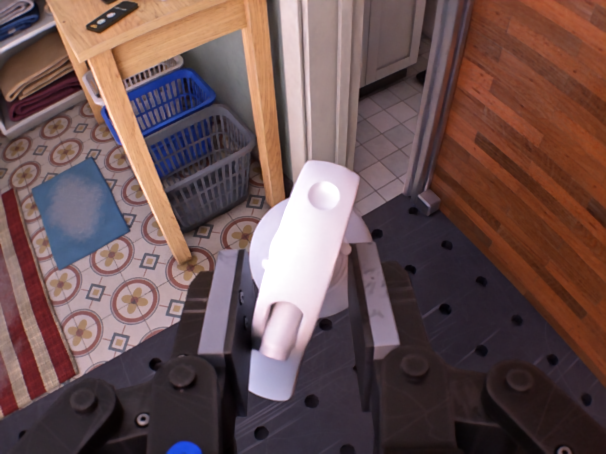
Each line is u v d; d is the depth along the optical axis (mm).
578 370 382
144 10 833
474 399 79
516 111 332
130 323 1322
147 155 1060
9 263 1446
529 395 73
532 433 66
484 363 394
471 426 76
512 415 70
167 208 1224
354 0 941
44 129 1846
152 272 1420
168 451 68
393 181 1599
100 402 76
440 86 368
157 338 419
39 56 1761
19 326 1309
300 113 1136
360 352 98
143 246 1477
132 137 998
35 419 371
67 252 1466
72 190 1626
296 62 1017
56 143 1787
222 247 1466
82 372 1232
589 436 64
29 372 1219
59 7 889
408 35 1690
